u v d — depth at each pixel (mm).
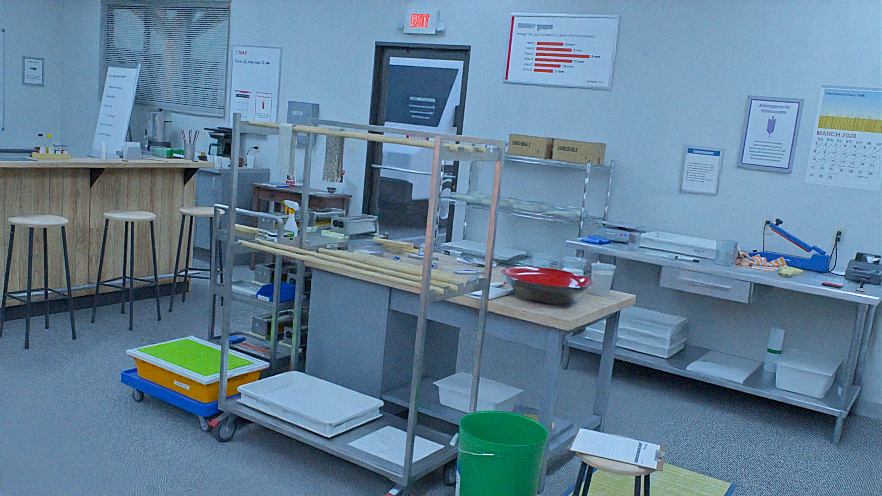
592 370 5338
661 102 5490
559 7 5841
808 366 4636
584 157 5470
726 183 5300
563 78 5869
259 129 3575
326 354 4096
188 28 8153
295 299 3984
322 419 3408
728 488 3714
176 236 6123
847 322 4973
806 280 4513
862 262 4699
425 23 6437
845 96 4861
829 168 4946
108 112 8286
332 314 4048
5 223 5014
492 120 6236
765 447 4281
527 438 3217
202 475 3349
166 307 5837
